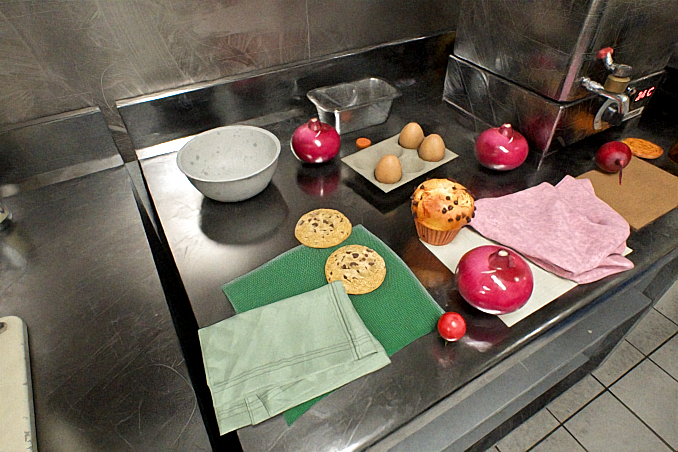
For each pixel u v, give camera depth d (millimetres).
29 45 586
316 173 692
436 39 929
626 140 740
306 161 680
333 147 672
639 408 1248
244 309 483
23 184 665
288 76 796
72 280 522
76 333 464
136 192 744
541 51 606
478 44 703
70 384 418
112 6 608
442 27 945
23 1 555
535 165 687
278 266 533
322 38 809
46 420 392
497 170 665
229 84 746
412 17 887
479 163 708
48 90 629
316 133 665
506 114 703
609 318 916
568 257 500
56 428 386
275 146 648
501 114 713
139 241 574
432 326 462
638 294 964
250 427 384
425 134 784
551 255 504
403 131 702
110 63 650
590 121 677
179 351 445
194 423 388
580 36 550
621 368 1345
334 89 800
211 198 618
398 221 599
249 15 713
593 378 1321
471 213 520
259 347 436
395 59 903
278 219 605
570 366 1163
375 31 861
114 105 689
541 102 636
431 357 436
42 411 398
